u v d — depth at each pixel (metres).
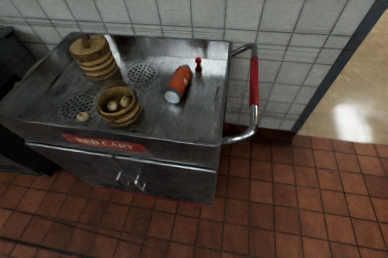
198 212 1.297
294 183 1.386
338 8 0.762
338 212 1.268
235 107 1.345
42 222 1.290
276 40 0.908
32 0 0.944
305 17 0.807
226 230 1.230
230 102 1.312
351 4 0.745
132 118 0.730
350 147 1.533
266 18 0.835
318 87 1.089
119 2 0.881
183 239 1.209
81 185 1.426
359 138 1.576
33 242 1.225
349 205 1.291
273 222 1.247
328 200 1.313
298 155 1.509
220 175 1.439
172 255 1.162
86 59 0.788
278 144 1.570
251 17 0.842
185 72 0.805
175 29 0.946
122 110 0.686
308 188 1.363
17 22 1.063
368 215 1.253
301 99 1.184
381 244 1.162
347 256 1.134
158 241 1.207
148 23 0.942
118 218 1.290
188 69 0.821
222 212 1.292
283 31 0.869
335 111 1.741
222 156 1.526
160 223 1.265
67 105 0.806
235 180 1.413
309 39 0.879
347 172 1.419
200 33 0.942
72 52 0.790
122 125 0.731
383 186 1.354
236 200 1.333
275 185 1.383
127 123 0.733
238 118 1.440
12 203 1.367
